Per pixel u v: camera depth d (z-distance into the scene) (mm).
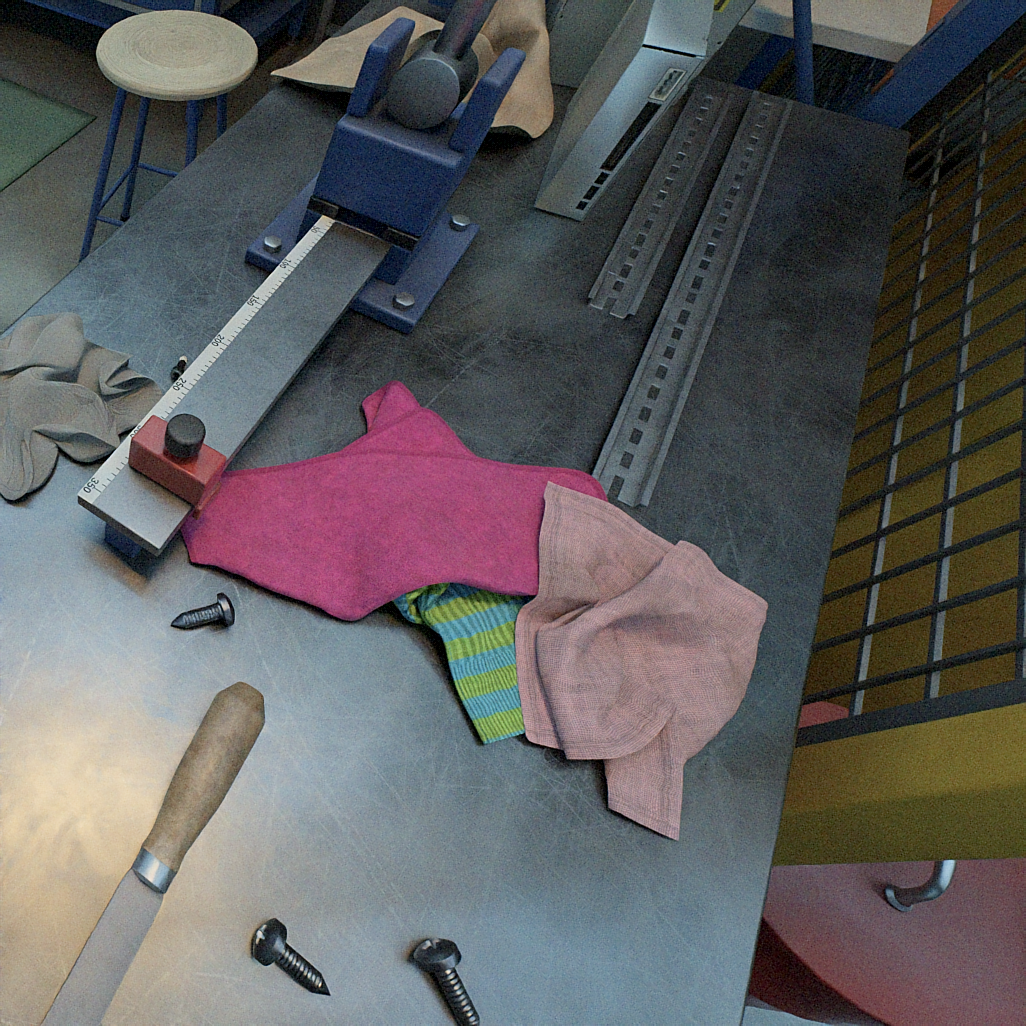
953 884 639
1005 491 600
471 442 482
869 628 489
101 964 315
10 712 389
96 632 414
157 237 616
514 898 333
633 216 601
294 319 487
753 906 329
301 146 687
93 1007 307
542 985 315
